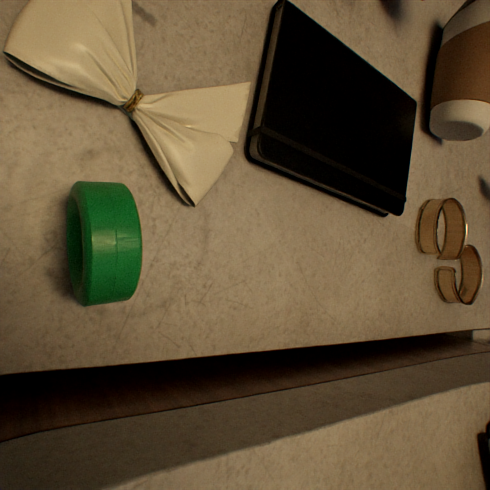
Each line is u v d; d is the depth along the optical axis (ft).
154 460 0.369
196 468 0.374
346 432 0.508
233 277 0.672
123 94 0.519
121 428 0.427
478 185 1.240
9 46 0.439
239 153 0.676
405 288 0.990
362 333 0.887
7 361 0.471
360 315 0.881
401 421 0.586
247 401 0.545
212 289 0.646
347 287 0.853
